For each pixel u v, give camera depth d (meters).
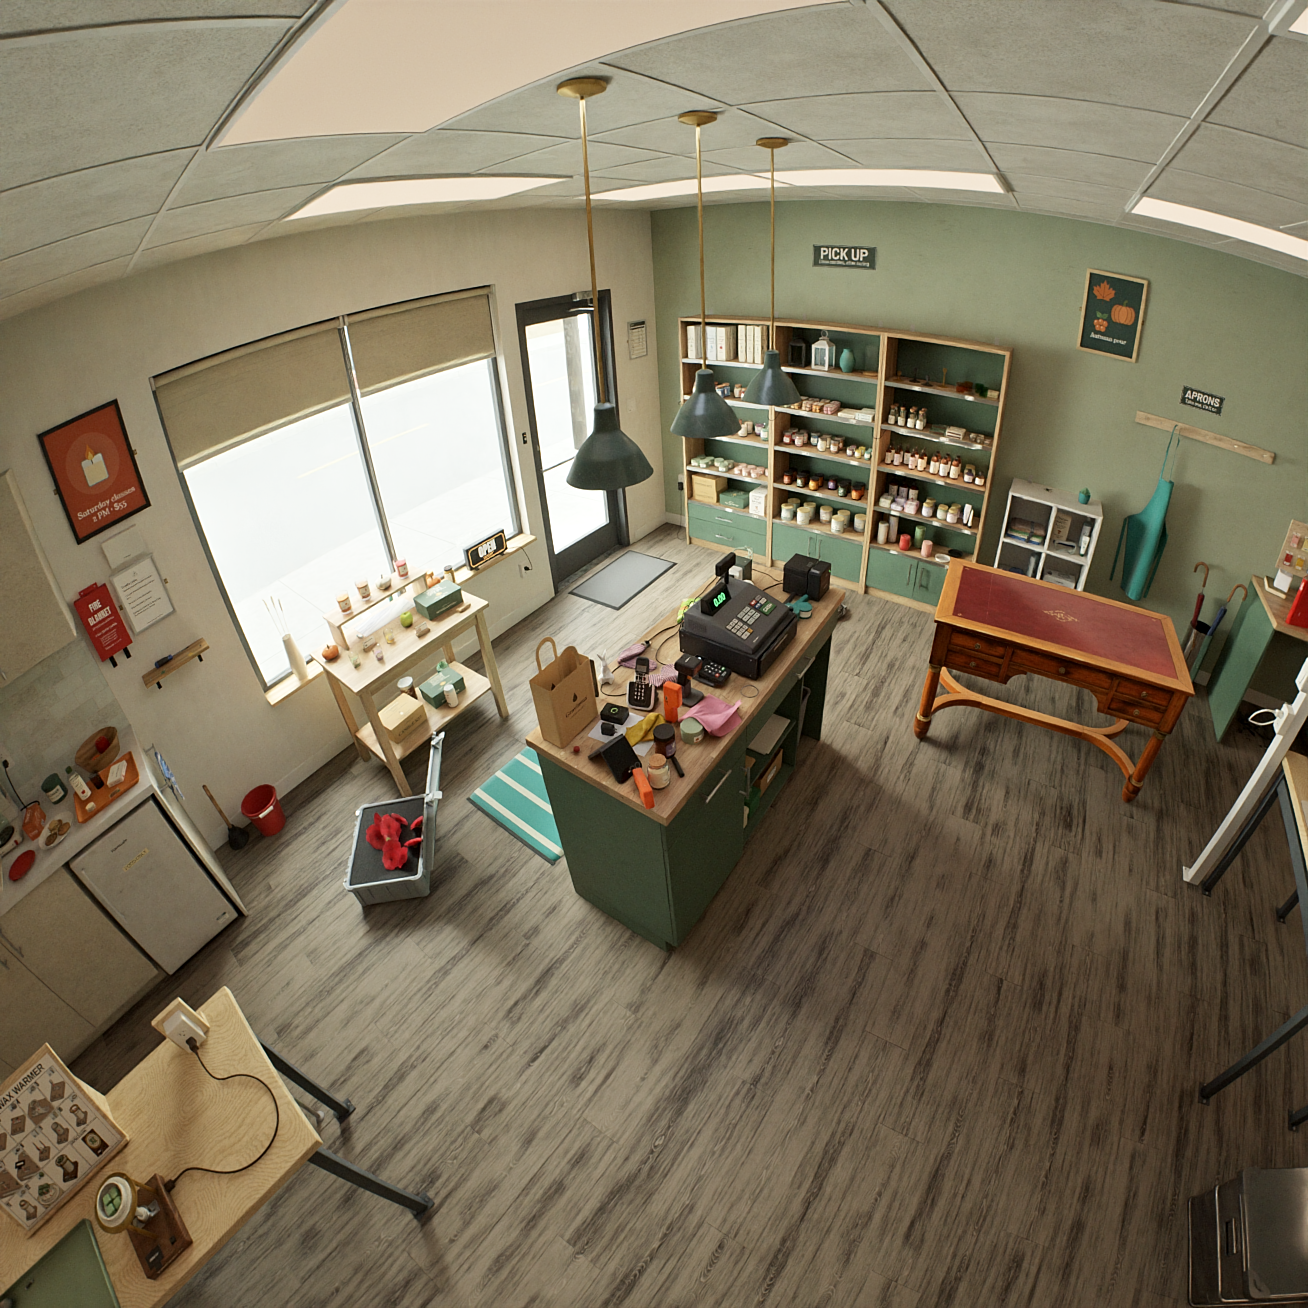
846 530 4.562
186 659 2.252
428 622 3.026
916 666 3.840
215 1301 1.000
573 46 0.802
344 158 1.249
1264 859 2.286
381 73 0.738
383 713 3.113
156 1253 0.646
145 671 2.164
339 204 1.808
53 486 1.594
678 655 2.435
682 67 0.996
